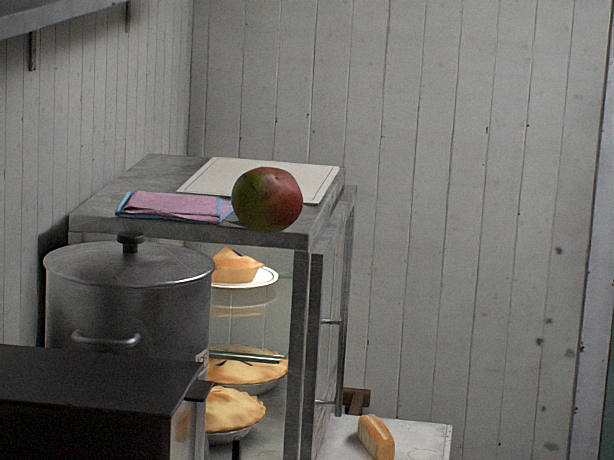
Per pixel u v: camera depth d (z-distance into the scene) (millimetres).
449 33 3568
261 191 2352
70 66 2609
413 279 3708
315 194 2719
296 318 2476
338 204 2821
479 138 3613
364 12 3581
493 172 3627
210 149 3699
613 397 3768
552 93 3569
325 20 3596
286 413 2514
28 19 1381
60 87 2558
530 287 3677
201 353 2182
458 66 3583
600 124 3572
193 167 2922
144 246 2231
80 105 2694
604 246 3621
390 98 3618
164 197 2583
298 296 2467
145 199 2558
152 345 2109
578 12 3521
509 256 3666
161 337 2113
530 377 3726
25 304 2460
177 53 3493
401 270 3707
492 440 3773
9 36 1331
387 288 3721
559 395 3727
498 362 3727
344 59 3611
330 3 3586
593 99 3560
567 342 3695
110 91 2901
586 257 3646
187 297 2127
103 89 2846
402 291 3718
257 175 2358
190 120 3689
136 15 3061
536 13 3534
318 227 2570
